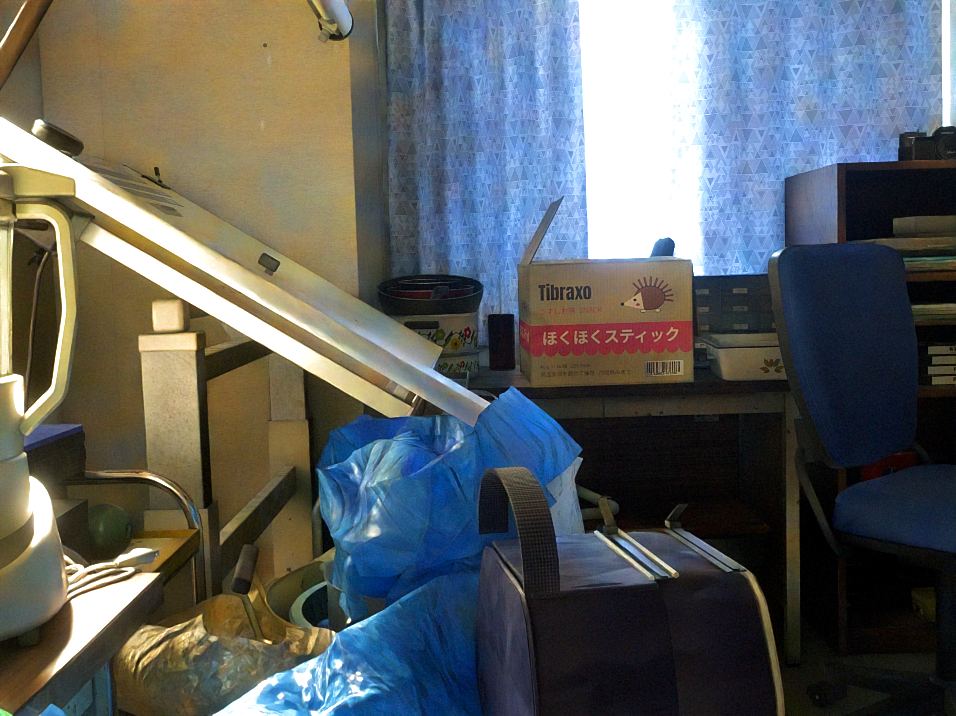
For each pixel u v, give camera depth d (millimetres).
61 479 1427
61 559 956
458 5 3115
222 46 2554
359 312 2294
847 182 3112
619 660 799
